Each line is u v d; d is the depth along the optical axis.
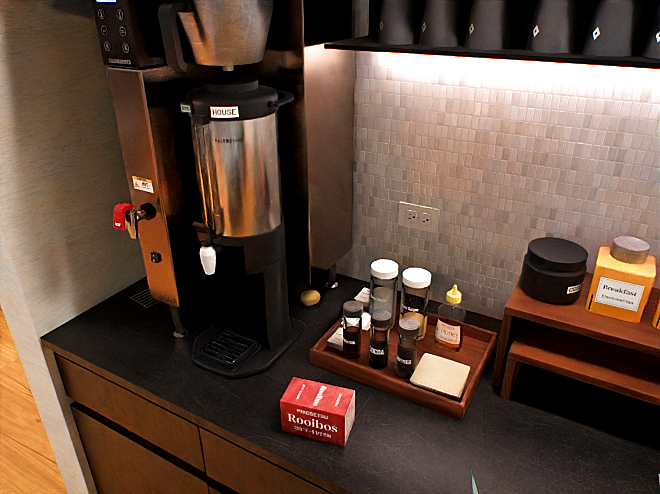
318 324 1.385
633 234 1.146
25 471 2.002
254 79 1.051
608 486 0.937
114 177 1.436
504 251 1.316
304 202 1.244
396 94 1.294
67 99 1.266
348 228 1.470
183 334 1.335
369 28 1.255
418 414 1.096
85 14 1.257
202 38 0.940
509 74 1.143
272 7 0.979
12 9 1.112
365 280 1.584
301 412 1.016
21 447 2.105
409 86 1.268
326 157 1.267
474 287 1.402
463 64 1.183
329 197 1.328
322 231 1.336
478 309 1.423
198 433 1.167
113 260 1.497
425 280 1.218
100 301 1.490
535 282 1.085
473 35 0.995
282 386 1.174
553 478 0.953
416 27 1.085
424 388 1.132
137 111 1.044
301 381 1.070
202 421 1.097
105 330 1.368
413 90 1.267
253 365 1.215
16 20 1.124
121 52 0.997
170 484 1.348
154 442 1.297
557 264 1.045
